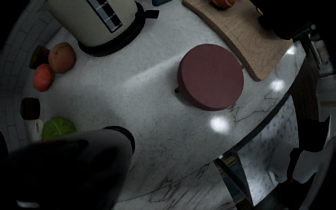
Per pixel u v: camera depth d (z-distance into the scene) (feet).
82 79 0.779
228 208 0.732
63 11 0.249
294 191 2.094
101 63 0.771
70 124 0.704
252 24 0.641
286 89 0.698
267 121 1.078
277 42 0.626
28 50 0.550
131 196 0.768
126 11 0.528
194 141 0.745
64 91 0.790
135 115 0.761
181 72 0.565
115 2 0.409
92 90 0.775
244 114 0.728
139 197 0.765
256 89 0.721
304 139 2.273
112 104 0.767
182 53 0.745
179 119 0.749
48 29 0.645
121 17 0.535
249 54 0.650
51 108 0.801
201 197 0.744
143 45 0.756
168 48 0.749
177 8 0.742
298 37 0.478
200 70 0.559
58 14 0.250
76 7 0.277
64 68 0.677
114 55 0.766
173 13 0.744
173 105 0.750
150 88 0.755
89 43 0.610
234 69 0.552
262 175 1.036
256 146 1.044
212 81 0.557
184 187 0.749
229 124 0.734
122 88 0.764
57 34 0.807
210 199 0.740
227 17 0.653
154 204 0.760
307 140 2.018
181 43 0.744
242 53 0.653
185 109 0.747
